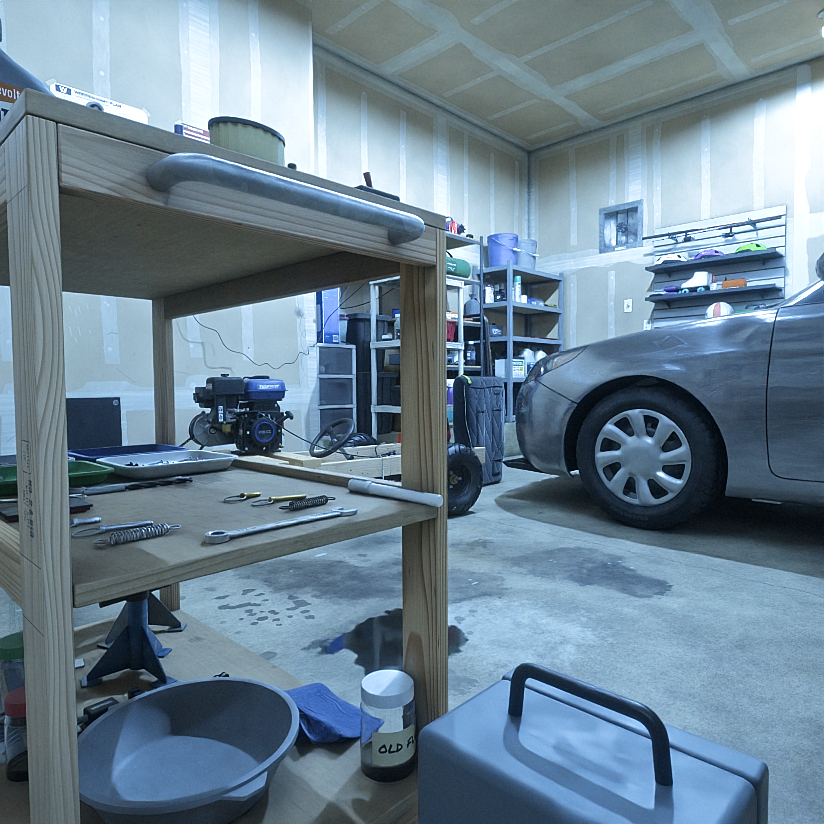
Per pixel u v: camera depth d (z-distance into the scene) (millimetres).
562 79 4635
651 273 5255
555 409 2832
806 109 4408
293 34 3476
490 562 2121
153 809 588
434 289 708
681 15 3837
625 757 495
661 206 5172
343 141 4335
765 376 2196
